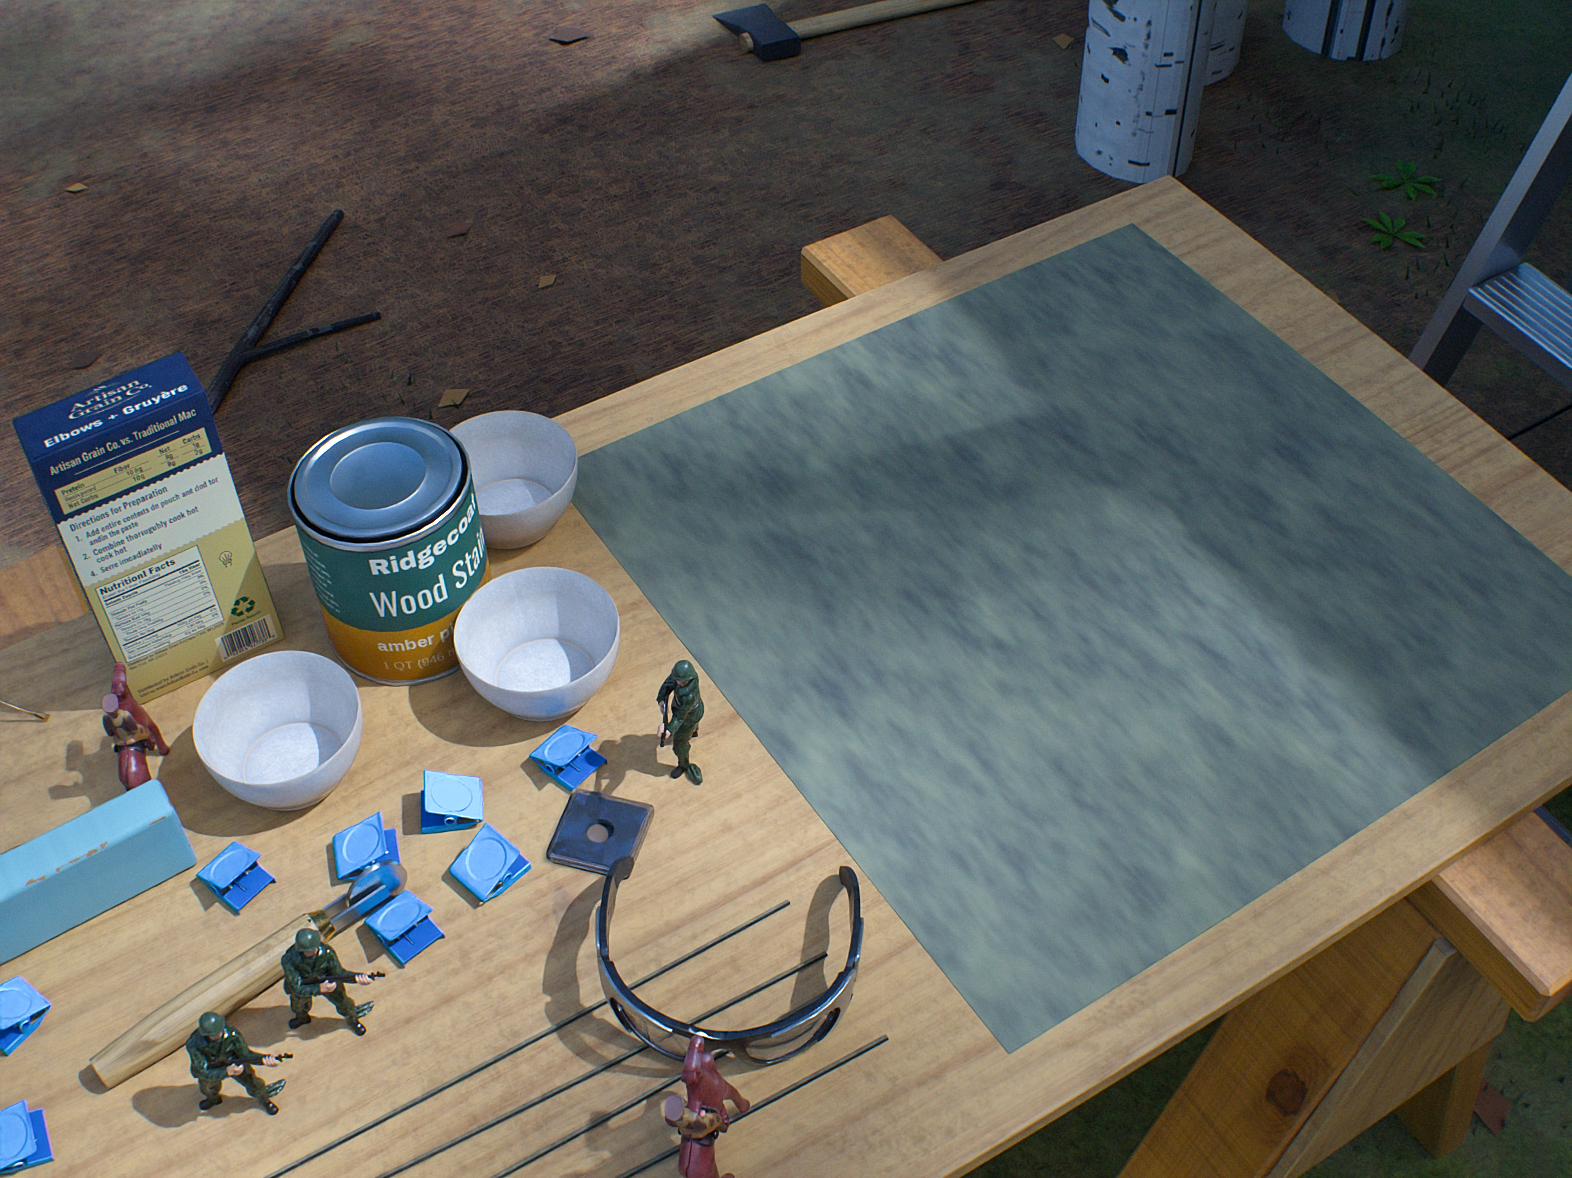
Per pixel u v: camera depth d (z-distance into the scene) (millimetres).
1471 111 2705
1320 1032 1097
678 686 990
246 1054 853
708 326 2365
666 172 2611
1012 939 953
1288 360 1269
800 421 1234
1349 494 1175
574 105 2744
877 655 1090
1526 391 2250
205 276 2476
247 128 2736
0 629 1144
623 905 974
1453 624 1095
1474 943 977
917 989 934
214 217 2574
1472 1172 1539
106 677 1092
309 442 2232
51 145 2732
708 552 1152
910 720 1055
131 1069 896
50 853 937
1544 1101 1582
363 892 954
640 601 1125
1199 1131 1207
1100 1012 922
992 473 1195
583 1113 890
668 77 2792
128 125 2760
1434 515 1160
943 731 1049
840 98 2738
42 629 1143
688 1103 830
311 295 2437
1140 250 1359
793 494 1186
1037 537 1154
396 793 1028
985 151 2631
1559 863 991
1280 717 1049
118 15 3013
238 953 957
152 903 979
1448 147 2635
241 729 1043
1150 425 1224
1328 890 967
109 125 2763
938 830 1002
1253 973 934
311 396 2292
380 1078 905
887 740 1046
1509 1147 1553
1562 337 1424
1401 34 2803
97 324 2412
